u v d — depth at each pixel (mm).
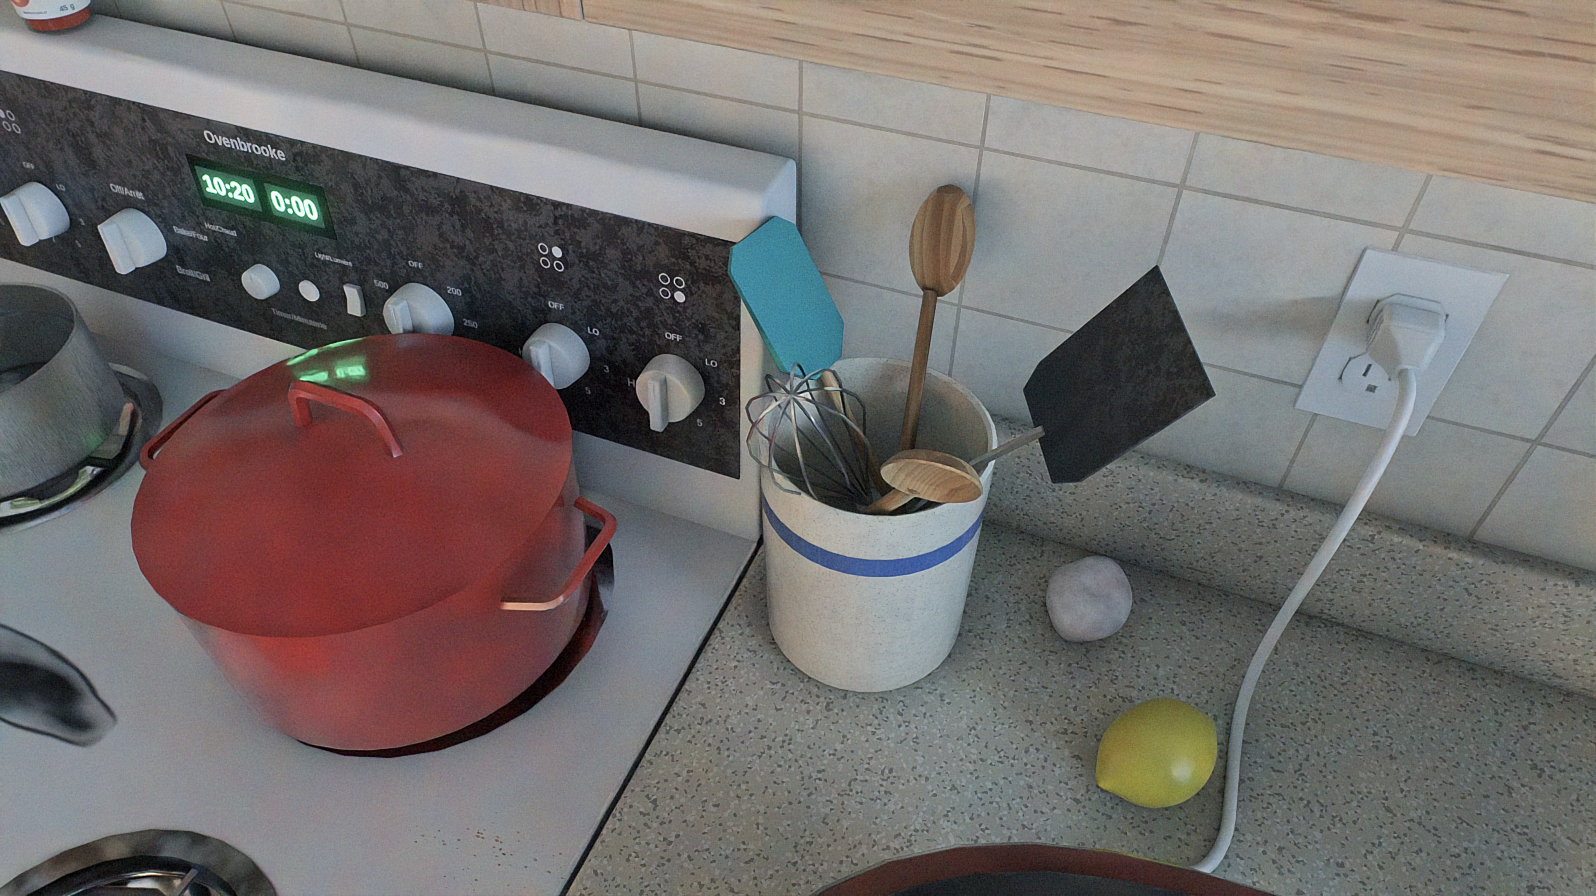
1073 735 629
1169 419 477
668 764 614
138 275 833
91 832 589
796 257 590
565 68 647
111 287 857
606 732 635
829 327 605
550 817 596
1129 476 670
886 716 638
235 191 729
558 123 632
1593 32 174
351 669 547
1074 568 662
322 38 707
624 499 771
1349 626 683
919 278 599
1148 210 563
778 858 575
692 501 743
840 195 631
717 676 657
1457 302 530
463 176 645
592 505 611
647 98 638
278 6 703
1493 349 541
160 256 797
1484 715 639
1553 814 594
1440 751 622
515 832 590
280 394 621
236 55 698
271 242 748
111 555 732
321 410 606
